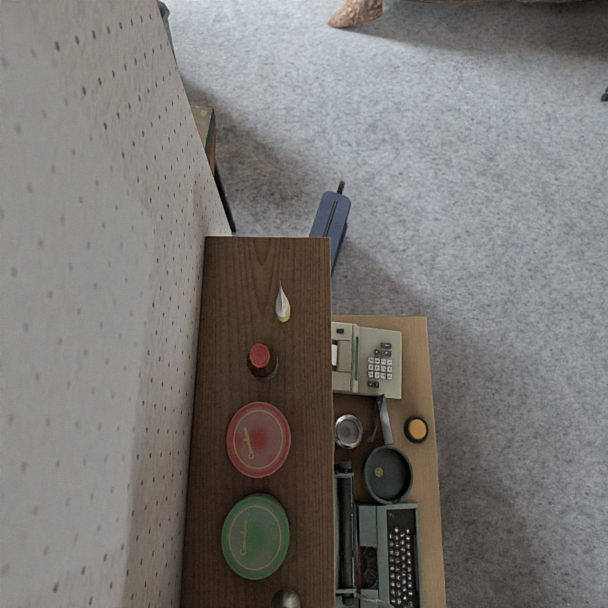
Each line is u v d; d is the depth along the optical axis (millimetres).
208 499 632
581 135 2500
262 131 2533
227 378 678
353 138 2513
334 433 1309
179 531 600
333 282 2284
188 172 637
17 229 250
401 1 2776
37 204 270
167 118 535
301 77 2629
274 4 2781
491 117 2538
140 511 450
